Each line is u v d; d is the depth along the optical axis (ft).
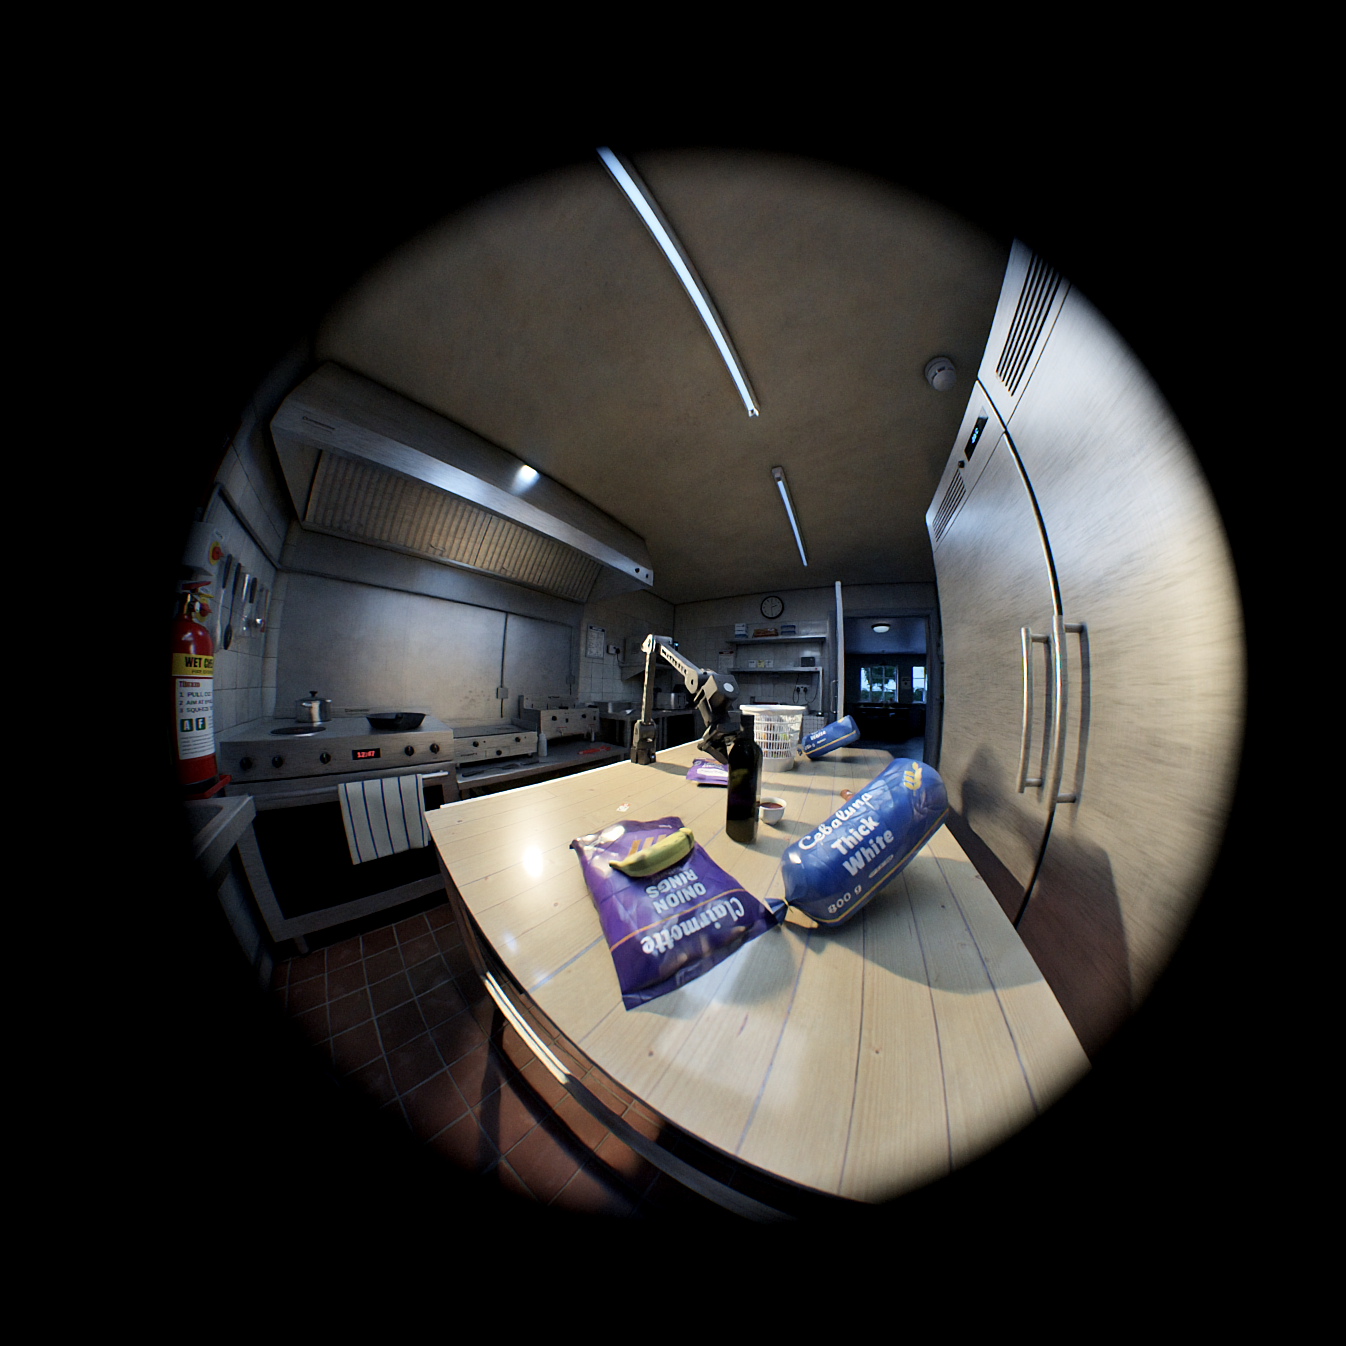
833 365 1.982
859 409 2.536
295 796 1.088
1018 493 1.029
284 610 1.643
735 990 0.662
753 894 1.218
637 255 0.883
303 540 1.713
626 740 7.017
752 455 3.802
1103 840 0.477
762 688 10.666
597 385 2.380
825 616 9.531
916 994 0.502
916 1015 0.427
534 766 4.498
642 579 6.259
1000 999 0.342
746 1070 0.373
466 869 1.078
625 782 2.952
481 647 5.262
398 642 3.593
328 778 1.512
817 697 9.638
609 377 2.286
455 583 4.550
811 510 5.192
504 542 5.034
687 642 12.381
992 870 1.316
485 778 3.560
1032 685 1.084
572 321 1.457
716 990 0.664
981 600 1.845
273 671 1.557
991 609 1.691
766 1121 0.227
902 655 23.463
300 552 1.716
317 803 1.348
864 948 0.774
